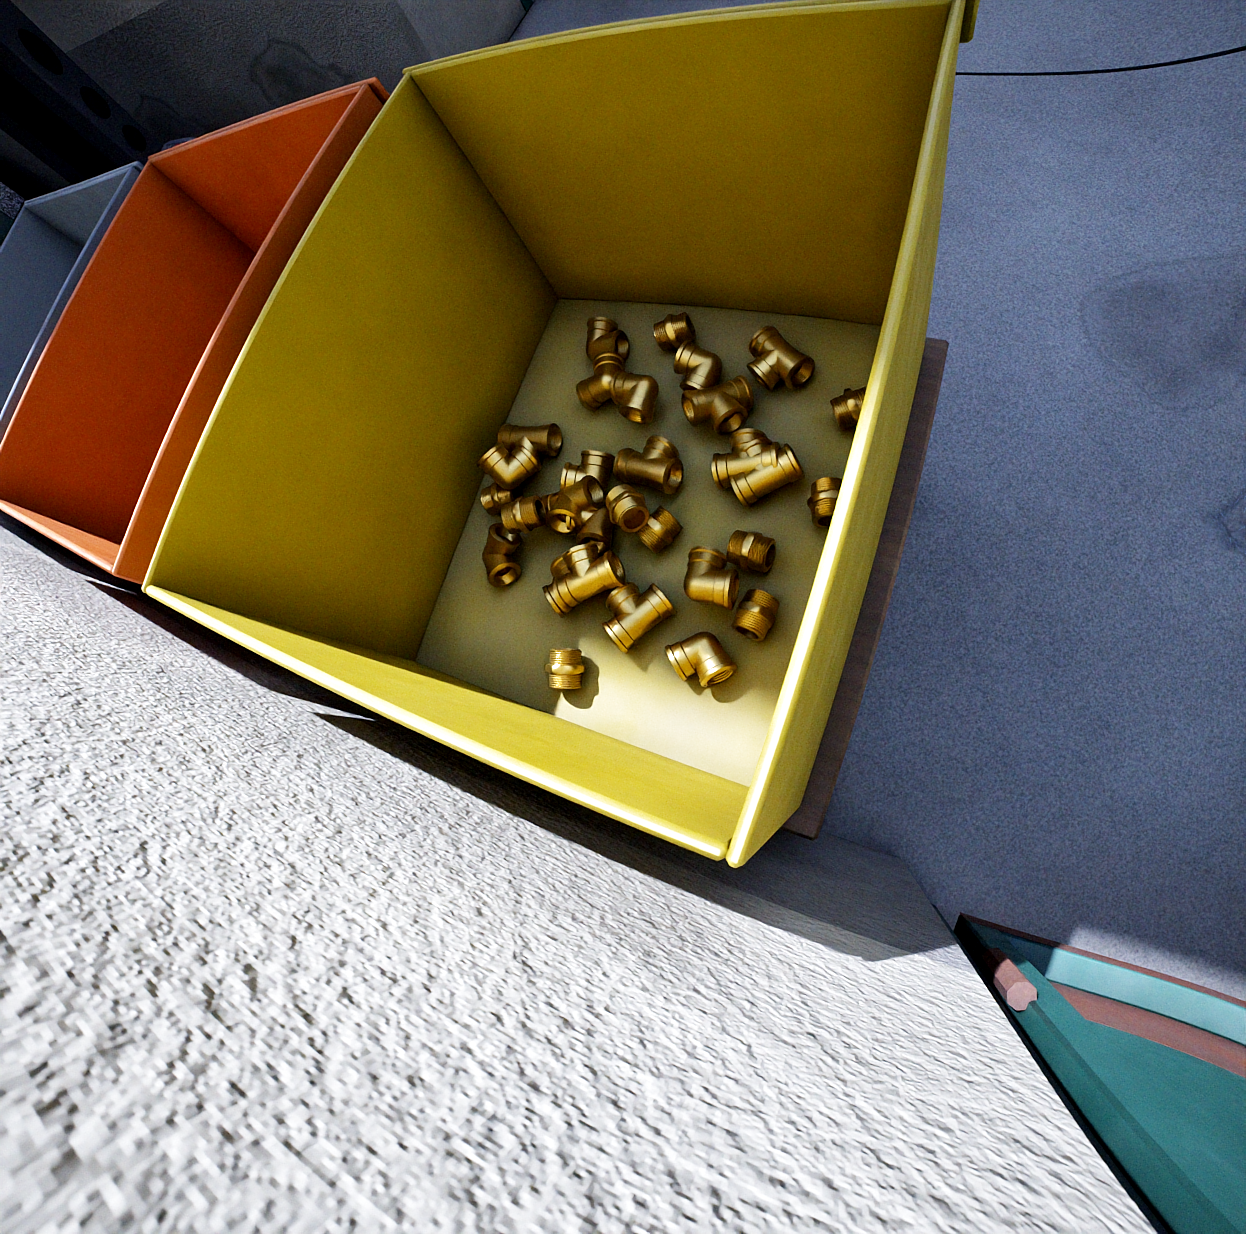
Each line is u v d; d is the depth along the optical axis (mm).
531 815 336
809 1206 89
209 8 1148
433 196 421
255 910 132
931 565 740
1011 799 651
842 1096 131
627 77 325
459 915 176
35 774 140
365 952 135
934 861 666
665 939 213
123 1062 71
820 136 325
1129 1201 109
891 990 220
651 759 401
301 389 379
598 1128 99
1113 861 594
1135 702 622
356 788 266
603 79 331
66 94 1121
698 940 222
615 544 518
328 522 431
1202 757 581
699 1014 160
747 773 442
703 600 442
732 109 327
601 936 198
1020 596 695
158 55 1310
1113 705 631
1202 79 732
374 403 438
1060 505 698
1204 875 553
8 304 684
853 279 438
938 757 691
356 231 374
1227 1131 289
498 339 540
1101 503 680
